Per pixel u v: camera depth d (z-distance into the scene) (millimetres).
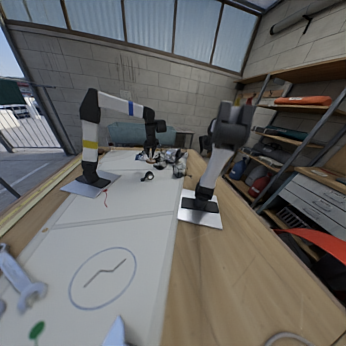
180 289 279
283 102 1223
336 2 958
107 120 2174
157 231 404
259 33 1820
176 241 382
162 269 311
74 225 384
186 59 1900
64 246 326
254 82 1988
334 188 825
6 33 1235
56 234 351
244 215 521
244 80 1975
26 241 322
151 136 579
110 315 229
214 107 2502
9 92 1246
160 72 1911
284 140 1173
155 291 271
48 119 1881
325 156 1189
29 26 1302
